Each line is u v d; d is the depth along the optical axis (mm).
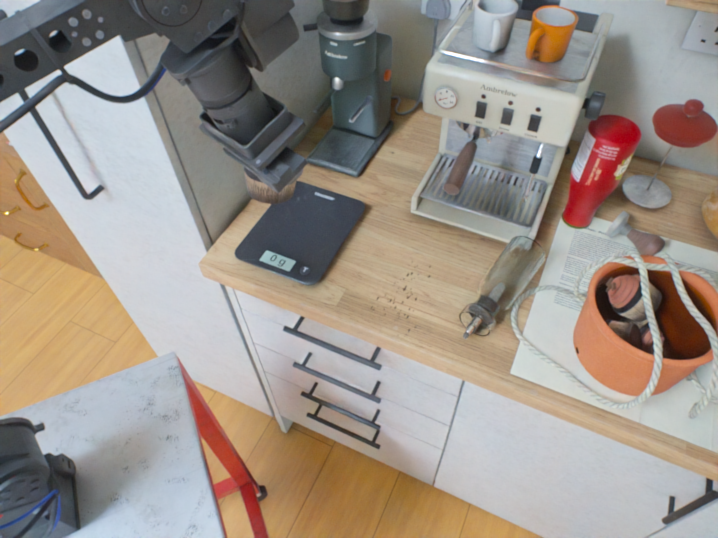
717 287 880
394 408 1135
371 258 935
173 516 731
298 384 1287
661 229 963
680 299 758
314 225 962
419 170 1076
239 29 455
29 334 1918
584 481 995
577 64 755
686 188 1028
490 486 1231
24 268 2112
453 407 1006
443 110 808
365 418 1259
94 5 375
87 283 2058
